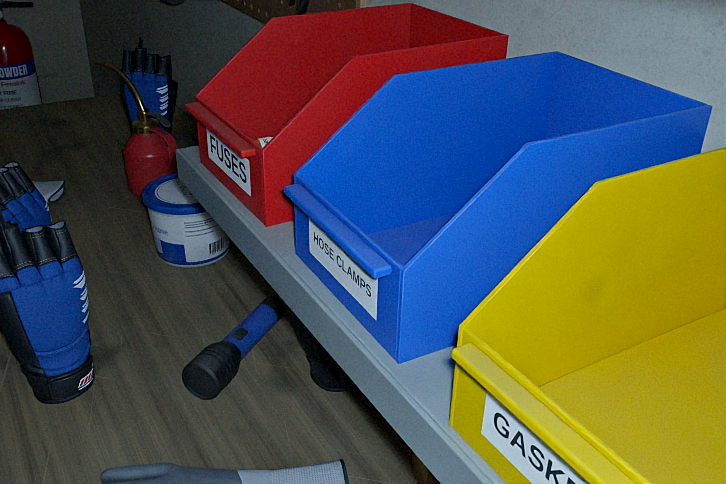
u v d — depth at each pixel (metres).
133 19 1.718
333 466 0.648
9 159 1.287
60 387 0.737
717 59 0.467
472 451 0.364
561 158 0.412
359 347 0.435
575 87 0.551
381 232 0.550
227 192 0.613
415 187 0.551
